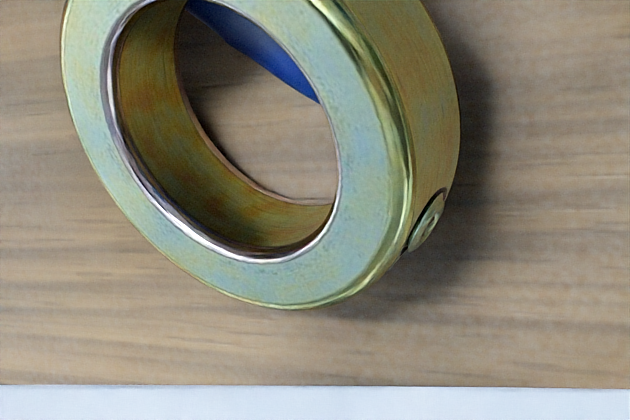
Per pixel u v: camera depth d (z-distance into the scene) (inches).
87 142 5.92
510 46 5.36
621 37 5.08
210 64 6.30
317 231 5.22
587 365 5.71
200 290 6.89
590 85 5.22
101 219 7.13
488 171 5.63
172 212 5.85
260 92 6.19
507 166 5.57
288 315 6.60
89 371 7.66
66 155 7.10
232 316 6.83
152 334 7.23
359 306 6.32
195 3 5.79
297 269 5.42
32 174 7.32
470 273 5.88
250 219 5.94
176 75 6.08
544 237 5.60
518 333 5.85
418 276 6.05
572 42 5.20
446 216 5.84
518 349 5.88
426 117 4.71
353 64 4.46
